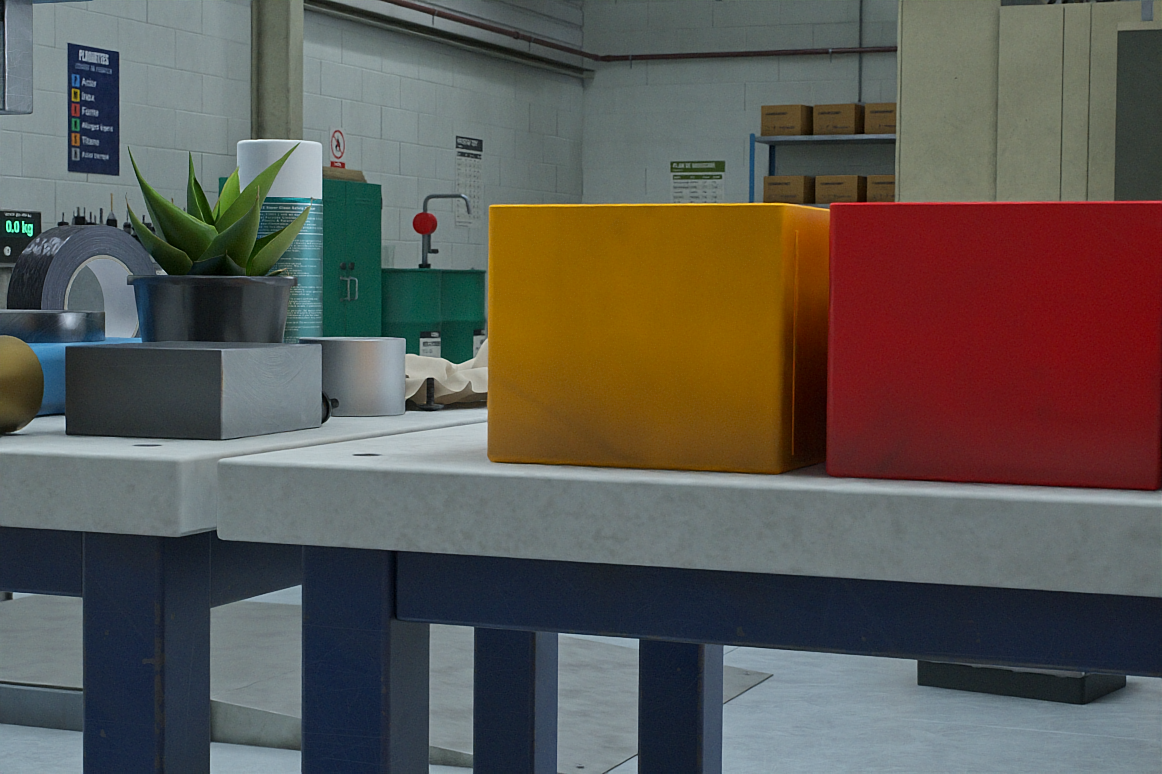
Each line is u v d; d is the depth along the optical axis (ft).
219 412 3.789
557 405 3.337
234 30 36.540
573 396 3.327
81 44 32.423
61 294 5.361
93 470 3.496
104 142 33.027
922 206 3.111
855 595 3.146
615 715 15.013
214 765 13.622
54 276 5.340
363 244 35.880
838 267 3.162
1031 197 34.672
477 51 45.582
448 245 44.708
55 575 3.670
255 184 4.452
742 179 50.153
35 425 4.146
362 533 3.316
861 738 14.617
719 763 5.058
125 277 5.573
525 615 3.345
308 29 38.930
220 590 3.779
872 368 3.149
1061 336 3.045
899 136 35.611
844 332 3.162
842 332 3.163
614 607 3.289
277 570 3.965
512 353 3.362
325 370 4.499
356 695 3.443
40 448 3.585
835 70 49.223
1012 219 3.064
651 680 4.974
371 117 41.323
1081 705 15.846
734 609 3.217
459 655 16.426
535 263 3.342
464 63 45.221
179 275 4.279
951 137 35.281
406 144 42.764
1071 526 2.912
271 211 4.898
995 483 3.095
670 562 3.130
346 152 40.412
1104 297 3.020
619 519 3.157
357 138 40.809
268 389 3.949
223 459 3.411
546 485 3.198
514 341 3.360
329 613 3.456
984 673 16.277
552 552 3.199
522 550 3.217
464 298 39.870
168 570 3.591
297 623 17.492
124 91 33.515
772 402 3.208
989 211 3.076
